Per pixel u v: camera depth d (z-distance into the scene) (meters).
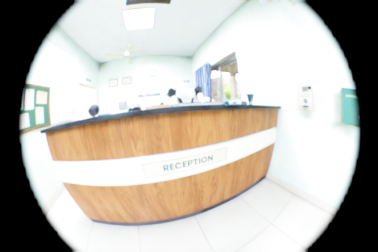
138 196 0.576
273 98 1.027
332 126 0.301
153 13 1.032
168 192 0.649
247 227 0.545
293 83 0.704
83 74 1.497
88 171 0.425
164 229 0.631
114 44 1.647
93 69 1.928
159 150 0.583
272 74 0.947
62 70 0.695
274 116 0.962
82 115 2.310
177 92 1.465
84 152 0.411
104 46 1.531
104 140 0.460
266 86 1.090
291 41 0.494
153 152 0.573
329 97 0.299
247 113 0.775
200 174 0.710
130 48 2.108
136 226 0.606
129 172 0.533
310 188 0.461
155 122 0.552
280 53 0.719
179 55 3.147
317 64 0.322
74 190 0.365
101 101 2.545
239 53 1.367
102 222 0.478
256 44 0.994
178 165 0.634
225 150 0.745
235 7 0.874
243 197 0.954
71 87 1.129
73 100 1.270
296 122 0.757
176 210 0.706
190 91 1.472
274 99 1.016
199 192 0.744
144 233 0.546
